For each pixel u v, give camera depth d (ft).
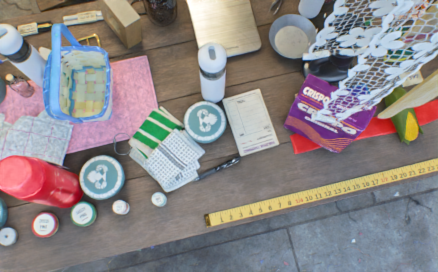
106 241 3.345
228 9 3.775
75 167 3.482
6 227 3.362
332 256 6.000
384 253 6.017
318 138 3.372
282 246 6.020
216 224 3.372
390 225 6.111
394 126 3.588
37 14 3.807
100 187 3.287
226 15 3.760
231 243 6.022
